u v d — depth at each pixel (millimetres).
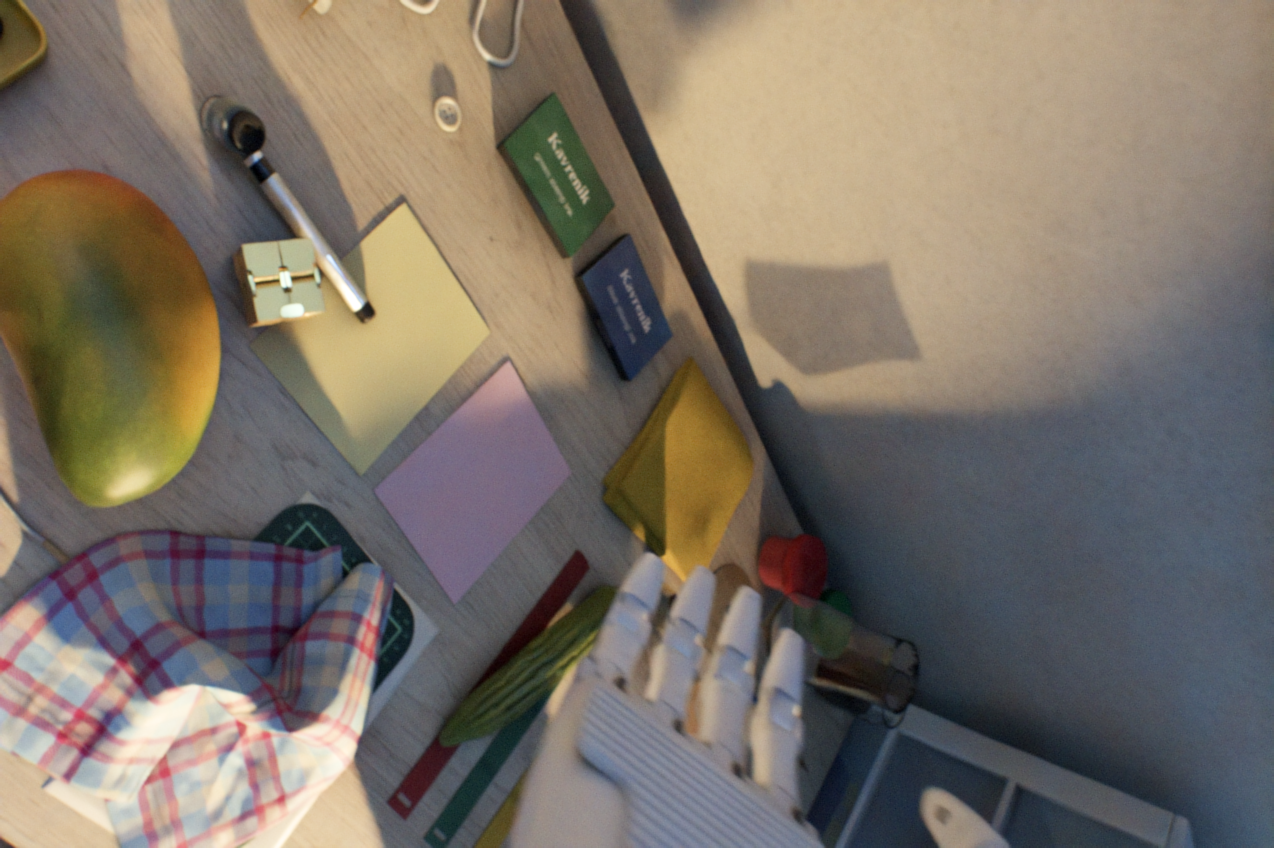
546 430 576
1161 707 660
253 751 445
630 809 129
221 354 425
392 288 488
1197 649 589
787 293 652
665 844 125
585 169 569
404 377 497
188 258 362
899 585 824
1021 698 800
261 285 402
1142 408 491
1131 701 682
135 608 379
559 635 562
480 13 513
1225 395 449
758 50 518
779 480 856
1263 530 487
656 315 627
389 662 501
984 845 170
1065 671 720
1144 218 417
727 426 700
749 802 157
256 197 432
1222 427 462
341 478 475
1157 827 674
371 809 503
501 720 529
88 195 327
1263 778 629
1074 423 534
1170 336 449
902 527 753
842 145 520
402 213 489
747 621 253
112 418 321
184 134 407
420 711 522
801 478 822
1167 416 483
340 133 461
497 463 549
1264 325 410
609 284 592
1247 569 513
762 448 754
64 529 383
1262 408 439
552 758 145
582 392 598
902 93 467
